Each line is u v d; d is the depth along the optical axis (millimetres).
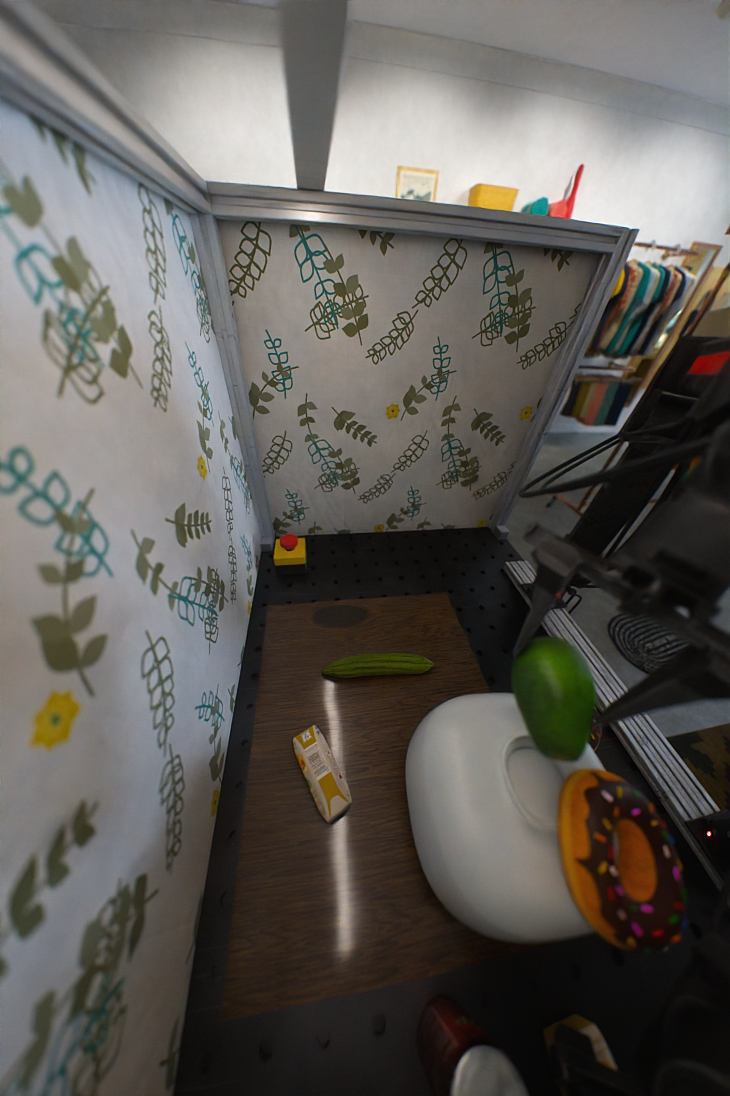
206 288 417
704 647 170
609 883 183
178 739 281
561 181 2333
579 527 478
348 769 398
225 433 486
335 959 276
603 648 1425
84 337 189
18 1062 115
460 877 233
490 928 223
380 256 439
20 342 146
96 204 202
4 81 126
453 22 1659
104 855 179
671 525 124
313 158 279
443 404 599
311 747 377
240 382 502
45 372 160
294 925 292
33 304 153
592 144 2212
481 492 761
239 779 385
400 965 275
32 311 153
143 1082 187
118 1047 170
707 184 2433
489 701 322
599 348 2773
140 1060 187
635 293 2492
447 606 620
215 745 370
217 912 296
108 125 174
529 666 216
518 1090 171
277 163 2093
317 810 364
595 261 473
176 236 330
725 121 2174
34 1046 123
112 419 214
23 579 142
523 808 233
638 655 1391
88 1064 148
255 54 1776
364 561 715
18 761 133
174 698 279
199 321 392
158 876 231
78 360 183
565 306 510
